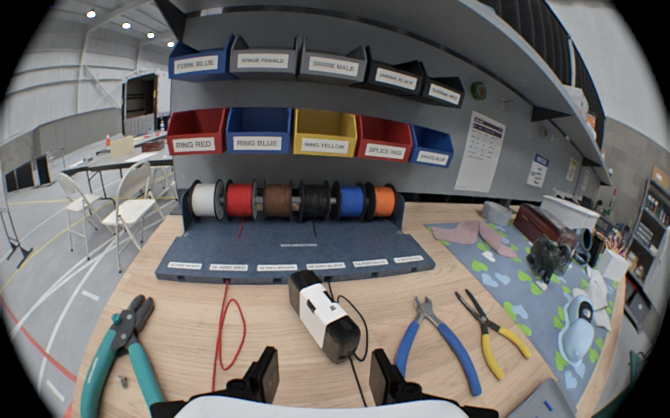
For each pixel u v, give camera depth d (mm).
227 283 278
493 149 594
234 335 211
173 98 351
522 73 358
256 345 205
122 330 142
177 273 259
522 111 552
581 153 838
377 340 231
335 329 185
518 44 221
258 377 81
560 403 72
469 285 327
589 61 1022
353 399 160
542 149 664
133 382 105
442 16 269
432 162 412
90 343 106
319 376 183
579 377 88
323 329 197
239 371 171
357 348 219
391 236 434
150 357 144
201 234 376
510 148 613
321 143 348
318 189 437
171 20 218
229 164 456
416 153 393
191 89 356
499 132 569
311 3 310
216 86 370
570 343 142
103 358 95
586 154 752
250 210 405
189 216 398
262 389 80
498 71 435
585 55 1046
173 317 206
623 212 1003
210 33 307
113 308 173
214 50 318
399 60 423
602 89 1008
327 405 152
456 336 221
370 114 474
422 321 259
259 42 348
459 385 164
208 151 313
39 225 902
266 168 481
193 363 161
